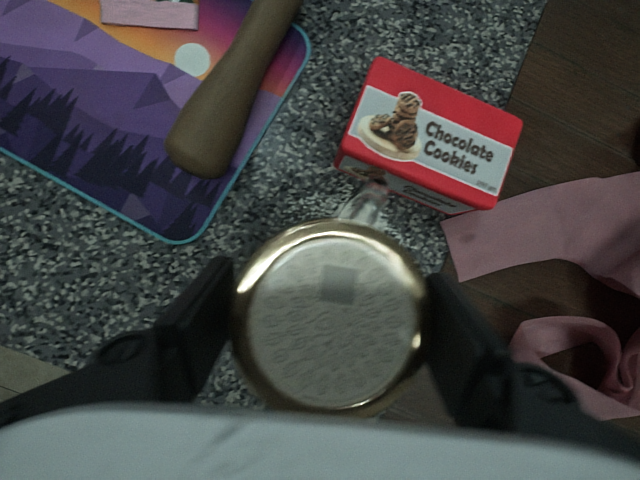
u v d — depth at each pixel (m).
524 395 0.054
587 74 0.251
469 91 0.242
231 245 0.217
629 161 0.252
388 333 0.086
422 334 0.086
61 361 0.202
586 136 0.249
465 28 0.244
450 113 0.187
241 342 0.081
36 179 0.206
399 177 0.194
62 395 0.054
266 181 0.222
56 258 0.205
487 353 0.063
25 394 0.053
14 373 0.932
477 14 0.245
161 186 0.212
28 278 0.203
